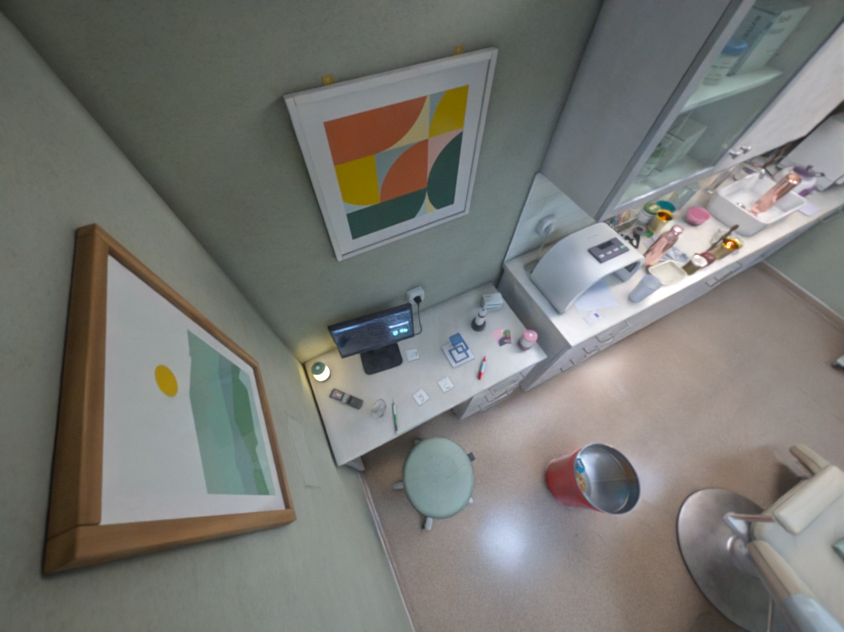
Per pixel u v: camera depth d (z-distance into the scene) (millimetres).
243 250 931
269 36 593
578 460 1899
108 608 262
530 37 823
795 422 2139
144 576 305
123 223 526
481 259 1615
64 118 485
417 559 1770
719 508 1856
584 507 1655
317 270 1137
